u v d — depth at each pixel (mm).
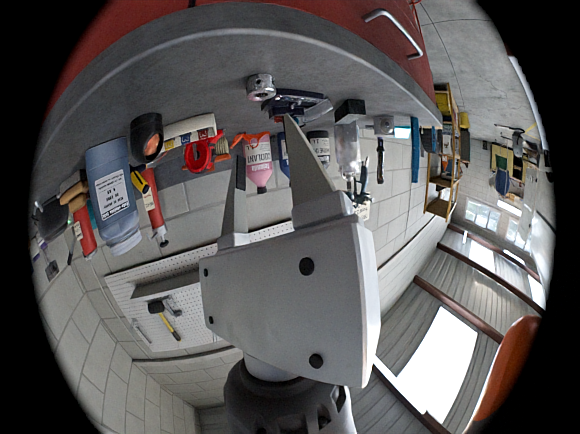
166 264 583
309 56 102
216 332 96
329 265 51
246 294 76
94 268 346
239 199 133
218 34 55
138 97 69
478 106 755
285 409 50
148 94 76
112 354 328
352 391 1253
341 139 476
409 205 1482
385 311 2112
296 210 84
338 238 50
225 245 125
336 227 51
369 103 229
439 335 1355
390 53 129
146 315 559
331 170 881
